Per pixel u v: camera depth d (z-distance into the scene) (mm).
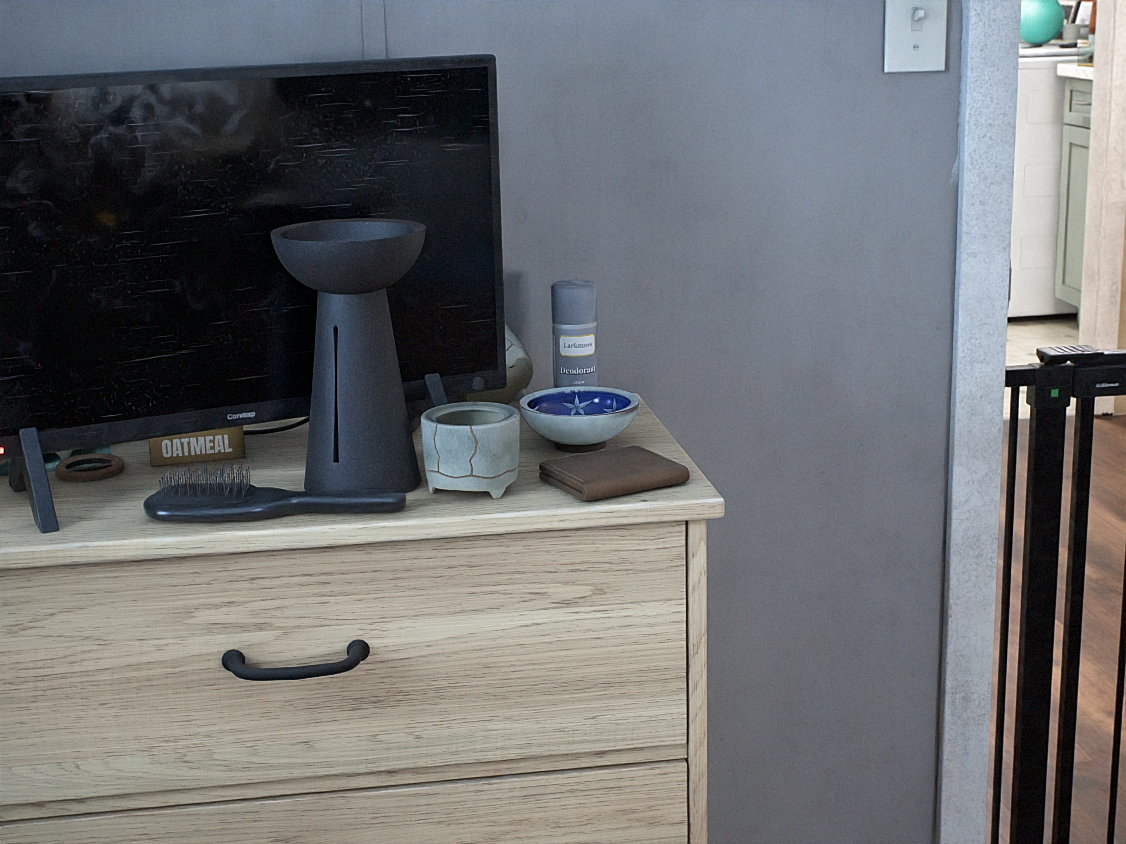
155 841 1553
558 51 1827
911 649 2072
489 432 1531
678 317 1922
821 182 1908
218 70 1535
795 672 2055
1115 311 4739
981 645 2070
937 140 1916
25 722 1506
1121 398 4826
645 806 1621
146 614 1498
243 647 1520
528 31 1817
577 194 1869
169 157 1531
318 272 1502
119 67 1762
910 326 1967
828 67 1876
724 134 1877
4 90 1456
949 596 2045
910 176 1922
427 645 1546
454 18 1802
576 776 1602
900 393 1986
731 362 1945
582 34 1826
